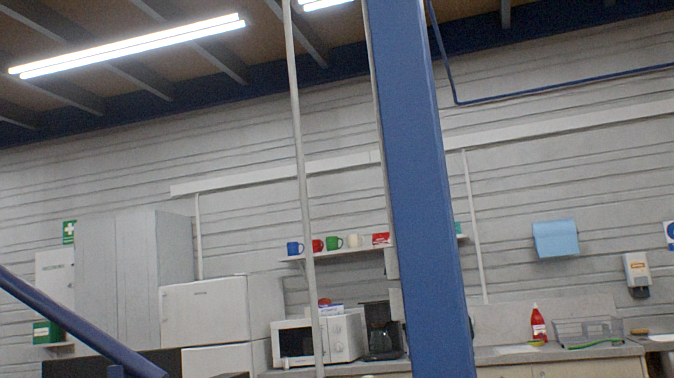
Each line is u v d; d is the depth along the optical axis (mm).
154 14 3101
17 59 3724
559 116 3606
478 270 3597
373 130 3935
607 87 3562
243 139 4192
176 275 3891
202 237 4159
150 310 3663
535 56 3707
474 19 3785
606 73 3571
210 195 4192
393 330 3413
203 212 4186
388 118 1284
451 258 1197
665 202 3366
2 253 4627
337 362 3285
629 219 3403
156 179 4339
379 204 3833
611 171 3472
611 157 3485
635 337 3160
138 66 3933
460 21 3809
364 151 3922
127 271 3755
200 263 4109
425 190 1235
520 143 3647
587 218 3466
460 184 3714
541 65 3687
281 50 4001
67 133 4559
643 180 3416
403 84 1287
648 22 3564
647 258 3345
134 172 4403
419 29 1298
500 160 3662
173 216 3967
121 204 4389
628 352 2761
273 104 4170
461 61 3849
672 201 3357
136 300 3702
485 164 3683
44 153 4665
